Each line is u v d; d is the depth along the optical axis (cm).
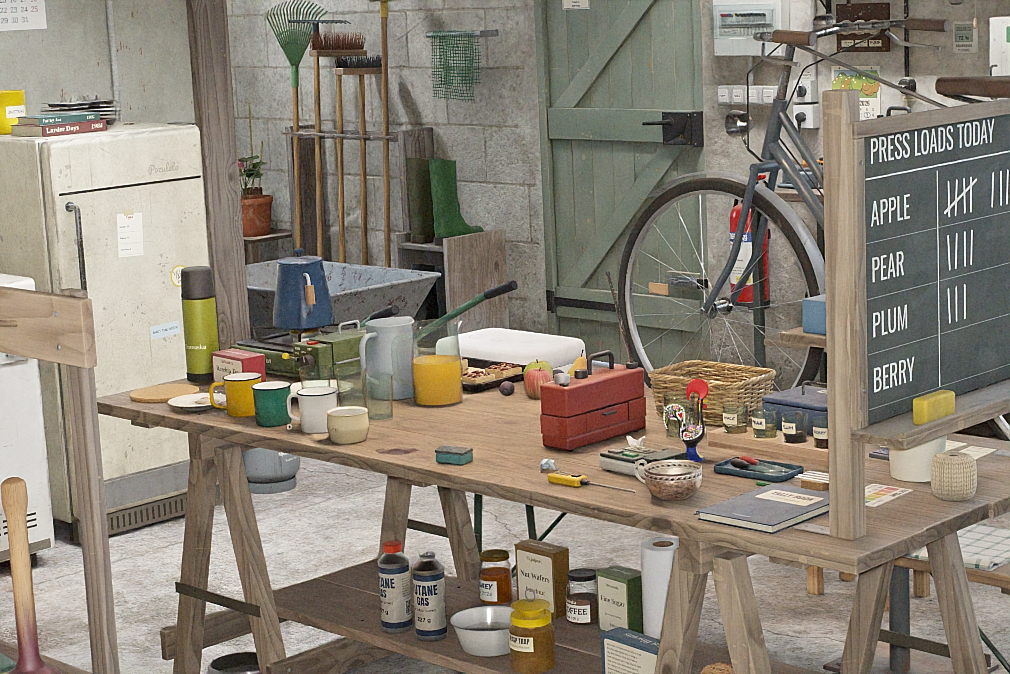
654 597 417.8
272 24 966.0
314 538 611.6
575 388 384.6
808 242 505.1
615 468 367.7
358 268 767.2
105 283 607.9
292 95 929.6
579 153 842.0
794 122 753.3
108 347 610.9
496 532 608.6
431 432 408.0
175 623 537.3
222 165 699.2
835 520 321.1
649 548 417.2
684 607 346.2
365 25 919.4
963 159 329.4
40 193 596.9
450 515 477.5
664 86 803.6
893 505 338.8
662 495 346.4
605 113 825.1
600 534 601.2
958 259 331.2
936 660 478.8
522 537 602.0
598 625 433.0
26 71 645.6
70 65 656.9
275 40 966.3
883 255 315.8
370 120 927.6
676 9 793.0
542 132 851.6
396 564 436.4
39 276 603.9
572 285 854.3
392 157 921.1
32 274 606.5
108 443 614.2
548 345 495.1
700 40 783.9
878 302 316.0
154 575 581.6
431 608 431.6
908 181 318.7
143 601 557.8
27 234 604.8
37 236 601.1
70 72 657.1
